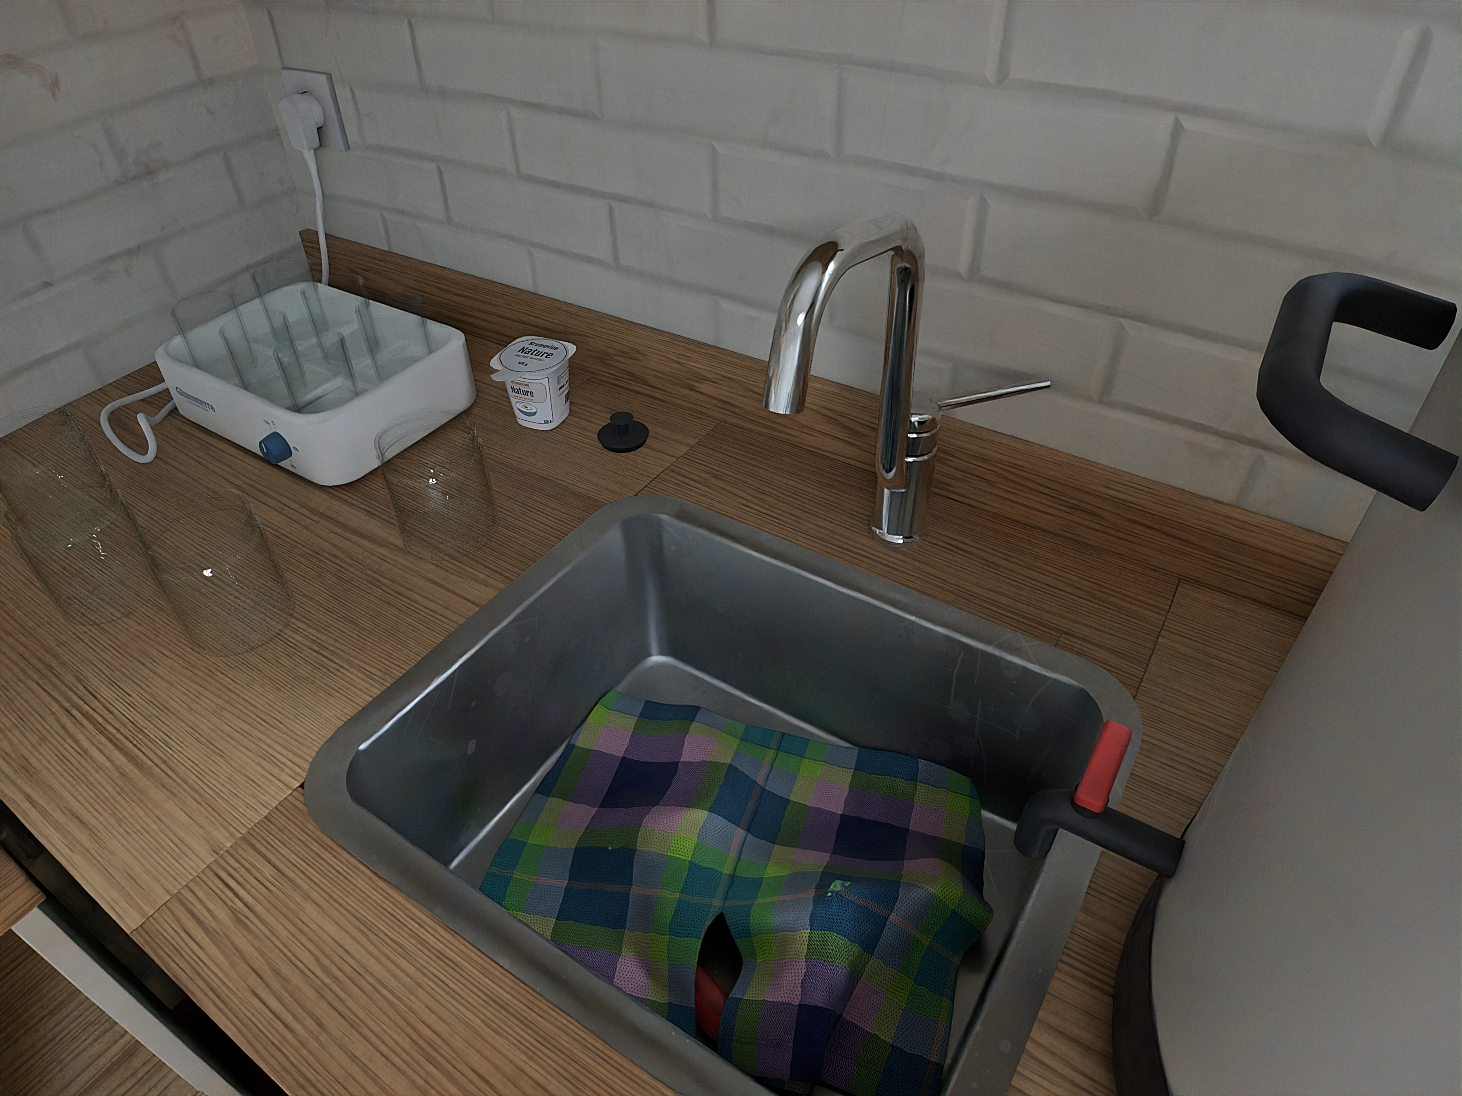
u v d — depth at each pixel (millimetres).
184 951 473
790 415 809
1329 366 553
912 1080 577
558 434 849
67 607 682
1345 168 490
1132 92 530
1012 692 641
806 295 436
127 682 622
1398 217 488
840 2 595
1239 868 314
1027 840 445
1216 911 328
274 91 978
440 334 860
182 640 653
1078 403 665
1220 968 318
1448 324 270
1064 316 634
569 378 927
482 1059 432
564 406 856
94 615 675
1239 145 514
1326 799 260
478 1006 452
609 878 681
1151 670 613
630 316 871
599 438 829
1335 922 251
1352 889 244
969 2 552
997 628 645
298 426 741
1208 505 638
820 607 705
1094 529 700
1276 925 282
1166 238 566
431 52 820
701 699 830
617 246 830
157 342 982
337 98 927
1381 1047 233
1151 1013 374
